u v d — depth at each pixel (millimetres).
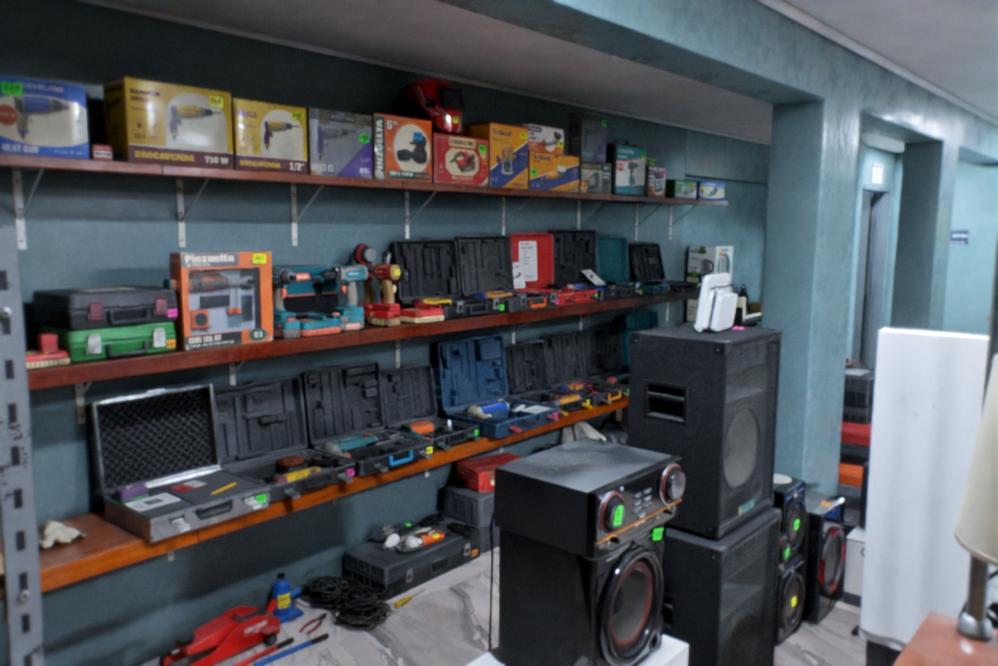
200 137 2697
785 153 3995
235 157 2806
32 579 948
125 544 2617
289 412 3479
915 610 1651
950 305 7962
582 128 4361
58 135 2364
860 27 3726
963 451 1576
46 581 2430
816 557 3415
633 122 5457
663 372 2506
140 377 2998
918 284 5878
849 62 4067
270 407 3412
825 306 4120
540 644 2080
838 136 4035
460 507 4191
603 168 4559
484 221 4387
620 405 4890
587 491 1917
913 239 5872
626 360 5466
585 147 4402
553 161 4195
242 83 3208
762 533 2739
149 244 2979
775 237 4065
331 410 3637
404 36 3249
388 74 3777
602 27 2485
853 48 4041
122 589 3023
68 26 2709
